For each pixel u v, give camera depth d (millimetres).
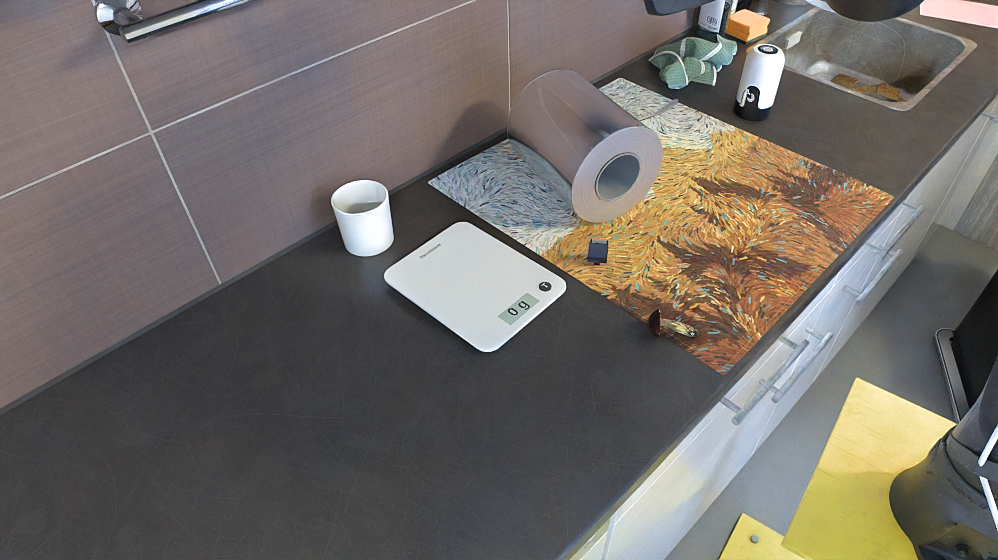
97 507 710
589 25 1252
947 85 1321
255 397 812
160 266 866
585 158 919
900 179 1095
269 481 730
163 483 730
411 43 975
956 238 2259
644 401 793
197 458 752
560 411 786
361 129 991
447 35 1016
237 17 771
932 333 1957
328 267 976
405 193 1100
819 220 1023
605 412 784
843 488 913
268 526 692
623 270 954
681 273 947
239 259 953
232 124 837
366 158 1028
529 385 815
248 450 758
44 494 722
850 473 929
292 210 976
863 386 1035
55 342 812
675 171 1124
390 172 1080
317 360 851
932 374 1849
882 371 1863
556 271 957
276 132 889
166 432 778
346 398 808
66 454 758
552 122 978
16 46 627
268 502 712
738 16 1474
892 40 1581
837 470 933
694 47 1333
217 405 804
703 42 1323
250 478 733
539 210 1057
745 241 992
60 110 685
